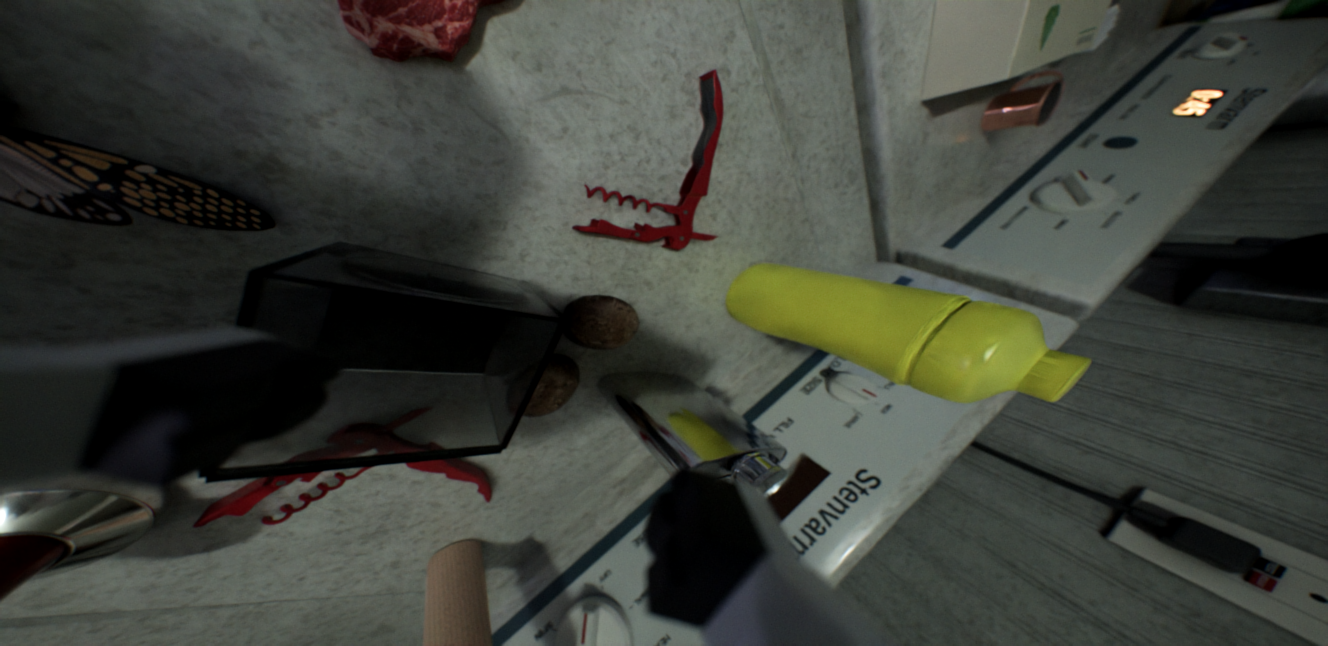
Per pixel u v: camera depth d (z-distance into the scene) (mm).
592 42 142
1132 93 417
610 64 149
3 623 137
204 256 114
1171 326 346
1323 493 236
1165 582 238
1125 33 439
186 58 95
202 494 145
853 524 243
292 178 116
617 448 281
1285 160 418
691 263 228
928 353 152
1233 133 348
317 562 188
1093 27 271
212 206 103
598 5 138
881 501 247
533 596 273
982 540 293
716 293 255
